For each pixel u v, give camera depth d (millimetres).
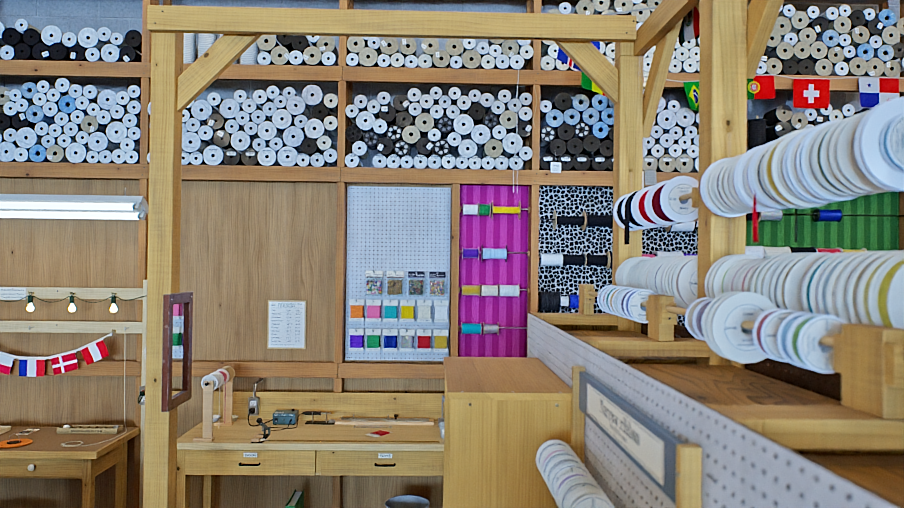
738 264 1566
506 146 4083
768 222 4242
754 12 1662
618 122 2545
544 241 4207
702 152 1747
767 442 743
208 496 3910
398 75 4065
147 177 4023
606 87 2552
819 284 1179
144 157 4025
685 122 4120
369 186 4188
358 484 4166
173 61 2489
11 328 3972
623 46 2529
